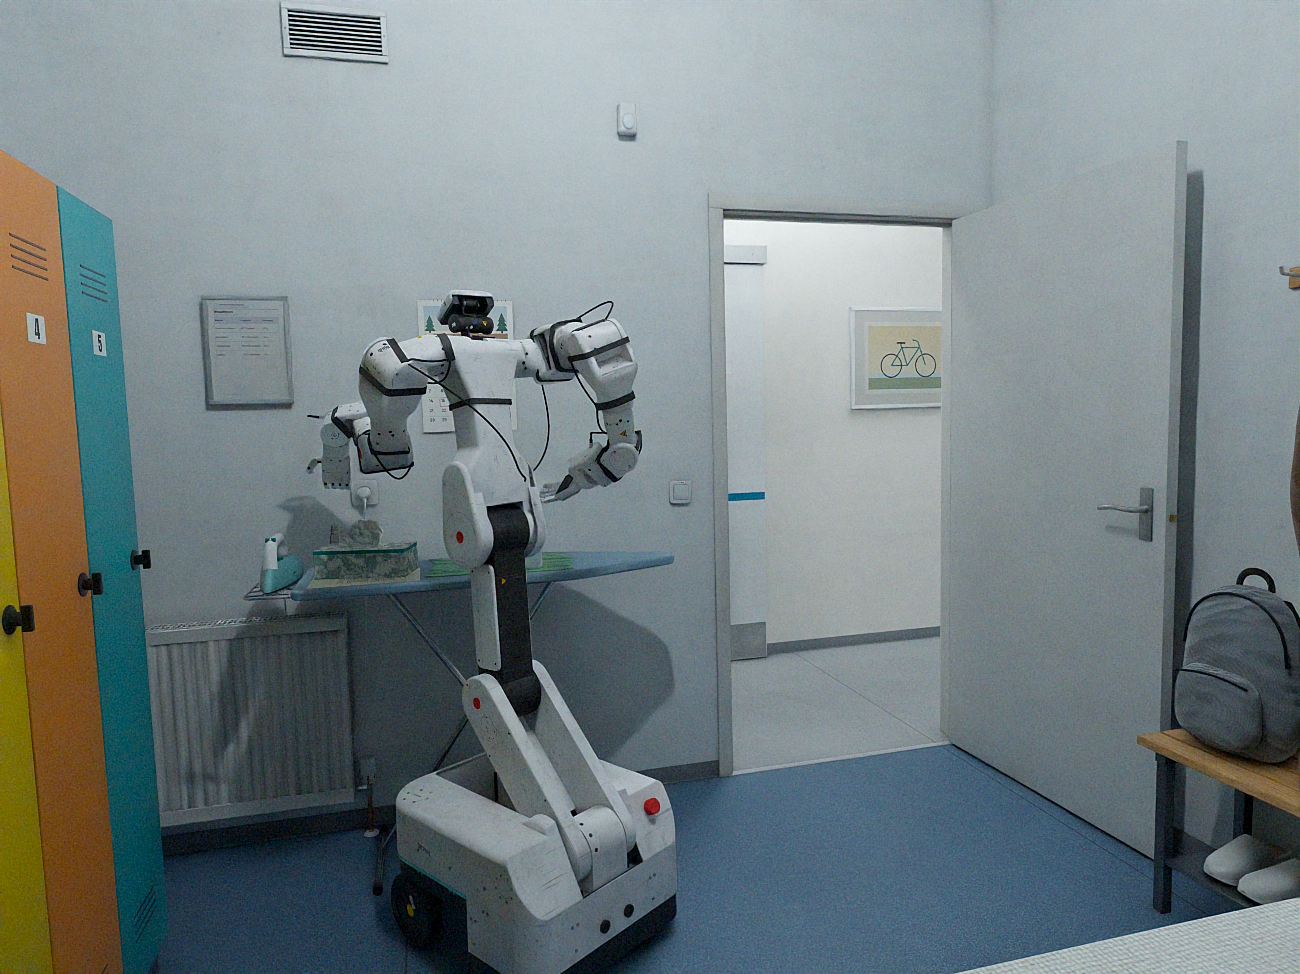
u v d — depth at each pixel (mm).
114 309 1887
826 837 2603
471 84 2660
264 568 2300
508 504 2168
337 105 2565
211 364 2515
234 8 2473
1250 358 2200
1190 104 2334
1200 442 2353
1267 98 2123
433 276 2676
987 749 3086
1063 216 2615
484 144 2684
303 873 2472
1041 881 2333
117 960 1726
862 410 4615
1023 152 2981
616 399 2042
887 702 3782
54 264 1588
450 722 2800
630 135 2787
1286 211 2090
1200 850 2411
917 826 2656
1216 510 2315
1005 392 2902
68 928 1512
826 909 2228
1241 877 2022
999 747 3022
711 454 2963
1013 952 2033
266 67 2507
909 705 3737
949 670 3337
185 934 2190
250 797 2567
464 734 2815
